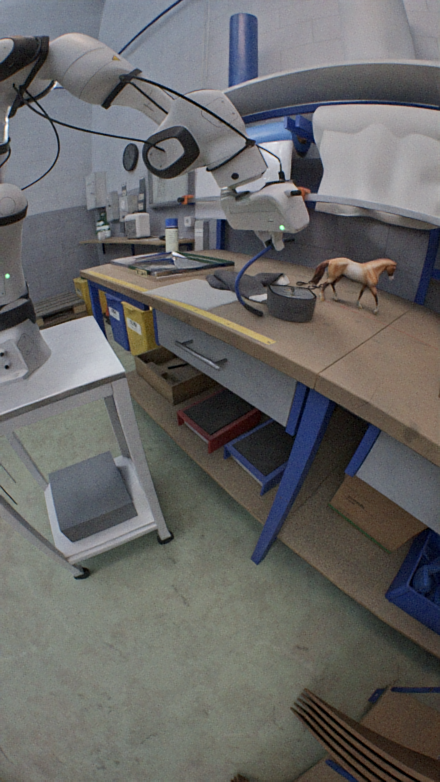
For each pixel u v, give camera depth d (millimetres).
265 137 708
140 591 814
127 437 570
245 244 1394
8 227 287
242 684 538
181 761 271
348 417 1256
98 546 768
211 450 1038
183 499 1164
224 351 595
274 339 438
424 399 315
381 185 516
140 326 1826
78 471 882
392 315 619
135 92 237
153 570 889
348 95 473
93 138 2057
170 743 333
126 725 372
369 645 594
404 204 491
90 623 680
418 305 778
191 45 681
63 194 2372
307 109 655
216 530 1045
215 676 565
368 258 925
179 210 1656
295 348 414
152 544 980
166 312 602
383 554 694
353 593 605
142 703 457
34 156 1804
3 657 455
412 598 481
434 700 295
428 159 362
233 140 265
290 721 400
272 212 338
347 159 540
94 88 191
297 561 923
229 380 626
